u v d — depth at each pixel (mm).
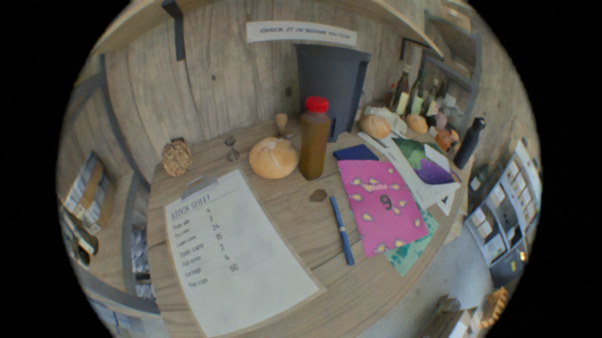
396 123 511
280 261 230
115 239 153
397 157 405
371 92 672
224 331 136
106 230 152
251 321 158
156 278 169
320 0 246
